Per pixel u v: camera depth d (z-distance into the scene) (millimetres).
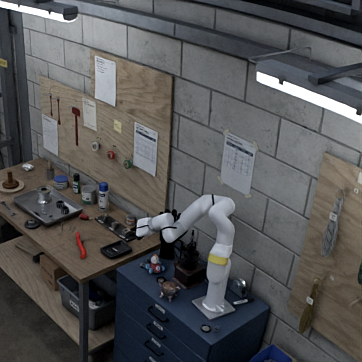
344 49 1916
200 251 3249
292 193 2468
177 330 2877
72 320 3902
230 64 2508
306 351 2707
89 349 3658
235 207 2856
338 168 2151
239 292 2912
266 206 2657
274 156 2492
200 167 2990
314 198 2331
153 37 2906
